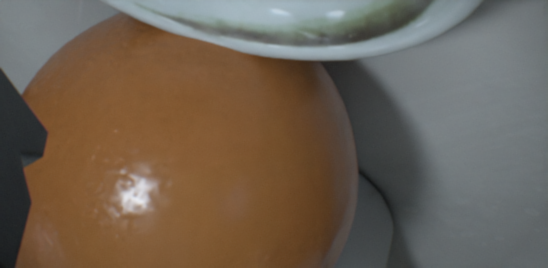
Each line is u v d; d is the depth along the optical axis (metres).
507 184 0.341
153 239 0.255
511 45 0.287
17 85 0.366
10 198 0.064
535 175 0.333
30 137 0.070
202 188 0.255
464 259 0.387
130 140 0.257
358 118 0.332
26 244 0.269
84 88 0.266
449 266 0.394
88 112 0.262
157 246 0.255
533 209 0.349
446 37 0.291
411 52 0.300
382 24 0.255
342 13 0.261
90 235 0.258
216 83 0.263
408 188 0.358
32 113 0.072
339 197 0.276
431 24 0.244
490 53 0.292
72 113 0.264
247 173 0.258
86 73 0.269
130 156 0.256
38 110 0.271
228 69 0.266
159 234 0.255
